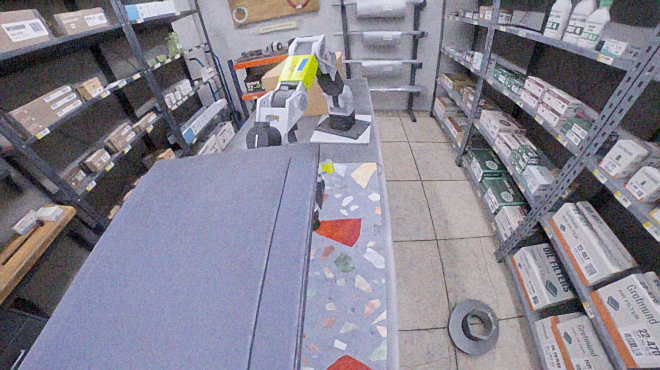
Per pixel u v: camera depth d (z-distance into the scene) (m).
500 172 1.421
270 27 2.099
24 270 0.482
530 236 1.119
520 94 0.969
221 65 2.479
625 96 0.372
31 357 0.113
